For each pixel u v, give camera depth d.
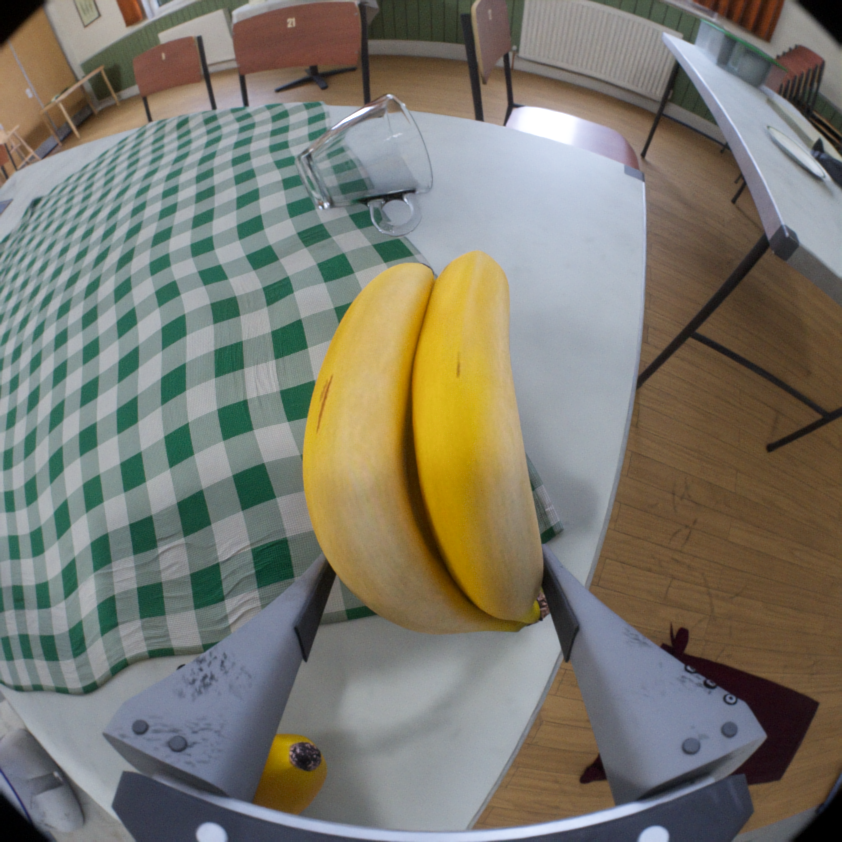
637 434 0.974
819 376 1.029
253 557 0.190
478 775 0.144
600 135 0.816
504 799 0.635
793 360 1.055
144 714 0.054
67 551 0.186
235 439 0.214
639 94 1.696
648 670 0.072
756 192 0.364
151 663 0.164
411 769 0.147
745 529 0.855
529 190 0.287
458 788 0.141
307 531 0.195
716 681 0.696
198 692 0.066
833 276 0.282
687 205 1.354
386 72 1.892
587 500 0.197
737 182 1.478
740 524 0.862
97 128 2.328
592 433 0.210
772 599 0.764
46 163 0.494
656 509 0.899
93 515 0.196
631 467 0.942
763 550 0.825
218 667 0.077
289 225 0.276
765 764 0.520
